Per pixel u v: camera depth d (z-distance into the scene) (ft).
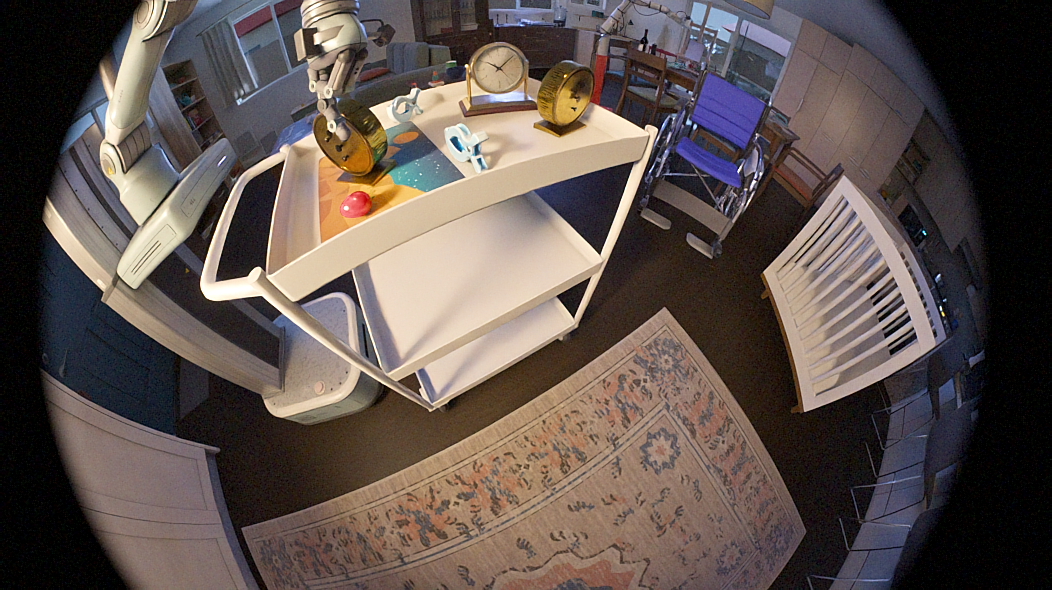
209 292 0.577
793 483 2.130
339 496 2.378
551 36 8.964
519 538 2.276
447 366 2.886
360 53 0.515
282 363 2.403
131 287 0.521
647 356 3.377
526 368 3.330
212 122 4.520
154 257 0.596
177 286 1.035
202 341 1.261
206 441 2.295
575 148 0.983
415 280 2.115
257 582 1.255
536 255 2.247
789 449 2.448
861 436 2.061
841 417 2.455
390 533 2.211
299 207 1.032
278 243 0.803
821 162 5.181
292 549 1.806
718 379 3.158
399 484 2.543
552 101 1.082
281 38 4.266
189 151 3.522
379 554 2.041
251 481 2.199
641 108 8.532
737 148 4.239
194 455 1.677
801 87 4.120
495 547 2.214
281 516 2.047
